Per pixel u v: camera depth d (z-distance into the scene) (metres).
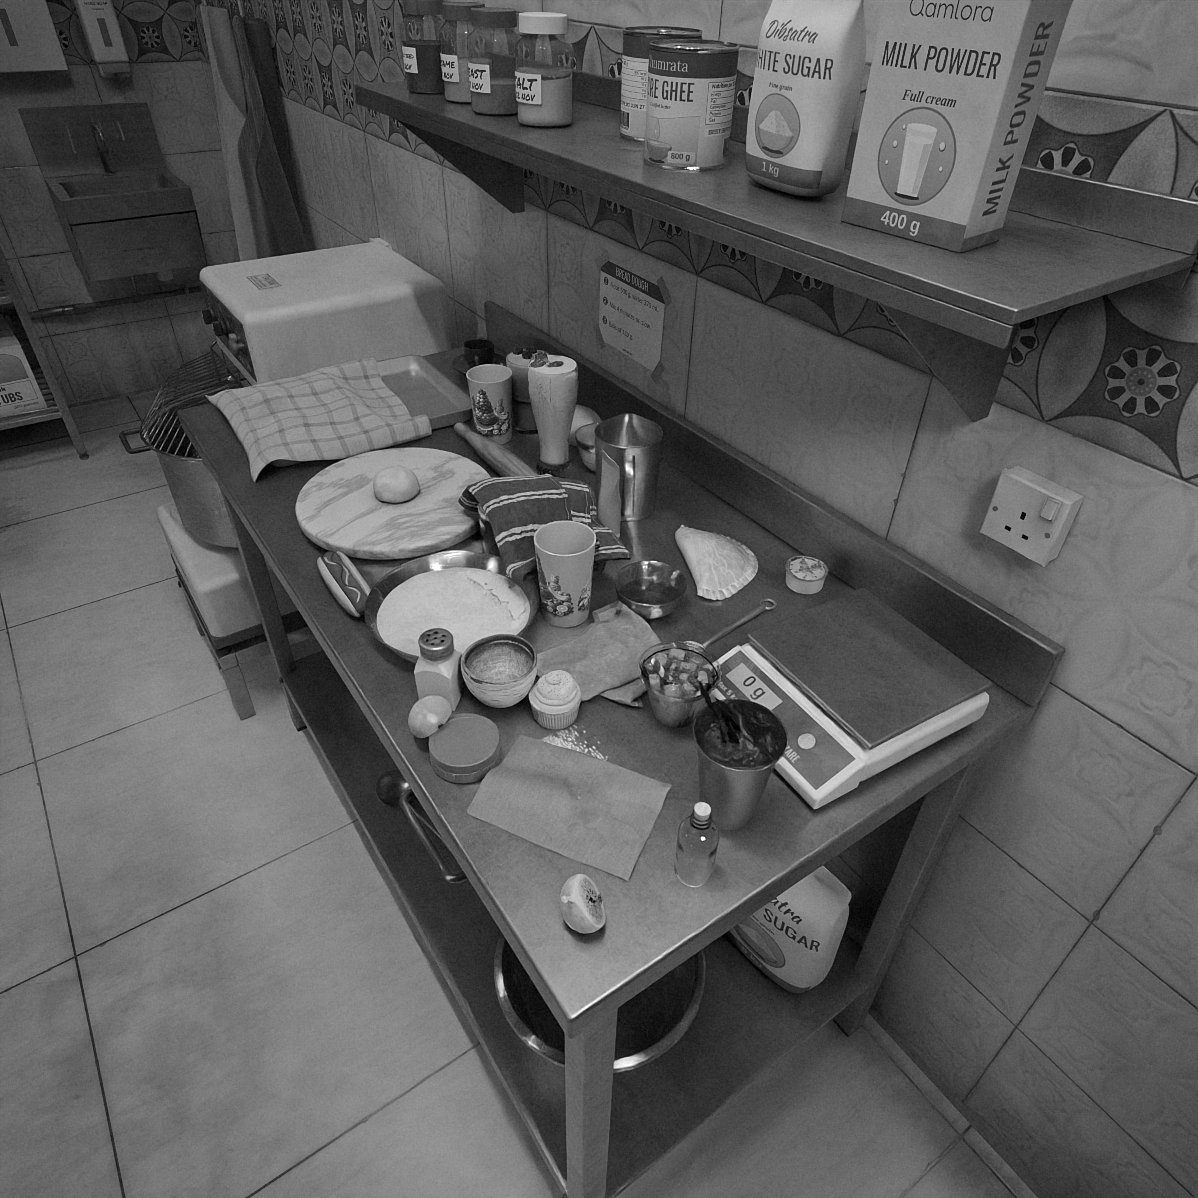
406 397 1.665
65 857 1.835
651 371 1.487
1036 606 1.008
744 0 1.058
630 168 0.970
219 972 1.640
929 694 0.940
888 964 1.426
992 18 0.640
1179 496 0.833
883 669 0.971
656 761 0.943
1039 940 1.191
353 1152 1.404
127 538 2.790
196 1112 1.448
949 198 0.716
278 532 1.287
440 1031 1.559
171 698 2.217
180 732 2.124
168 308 3.550
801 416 1.221
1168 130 0.739
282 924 1.720
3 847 1.852
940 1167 1.406
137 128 3.159
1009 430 0.958
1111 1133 1.207
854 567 1.187
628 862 0.832
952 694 0.941
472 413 1.590
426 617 1.127
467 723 0.944
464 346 1.726
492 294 1.885
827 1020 1.393
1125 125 0.764
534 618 1.137
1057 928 1.156
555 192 1.543
